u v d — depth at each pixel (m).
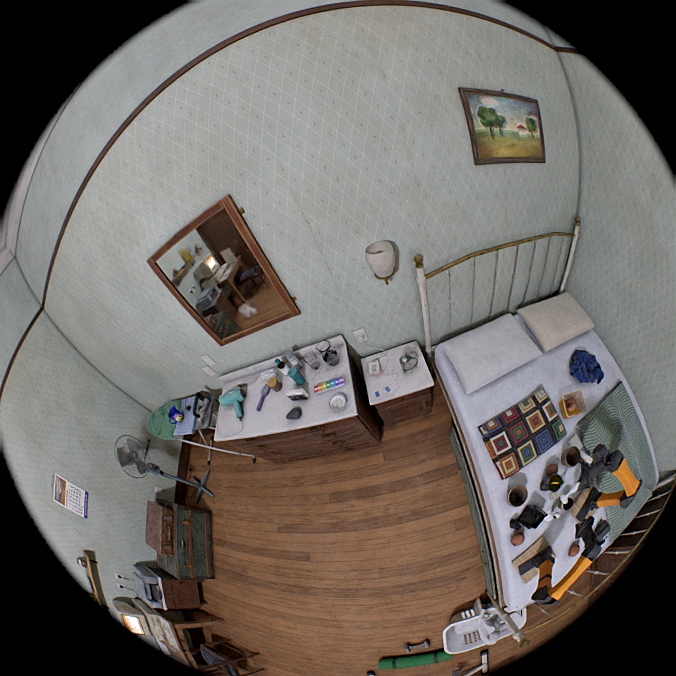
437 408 1.800
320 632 0.646
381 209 0.913
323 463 1.810
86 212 0.497
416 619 0.625
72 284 0.719
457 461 1.375
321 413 1.173
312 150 0.695
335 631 0.649
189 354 1.392
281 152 0.680
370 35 0.301
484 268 1.191
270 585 1.055
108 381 1.472
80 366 1.124
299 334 1.397
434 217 0.954
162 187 0.634
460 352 1.256
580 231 0.904
